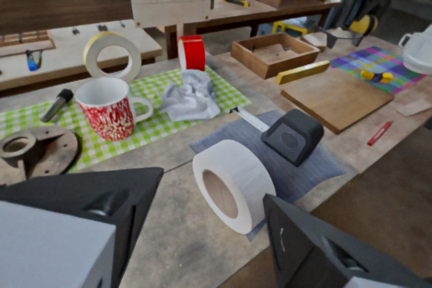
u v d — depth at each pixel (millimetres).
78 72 634
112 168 348
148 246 271
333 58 824
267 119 459
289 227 82
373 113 590
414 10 1626
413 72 789
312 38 870
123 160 360
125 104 339
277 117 467
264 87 640
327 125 527
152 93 494
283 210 91
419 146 1674
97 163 352
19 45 663
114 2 429
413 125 565
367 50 904
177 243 276
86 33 778
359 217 1219
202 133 418
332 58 823
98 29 767
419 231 1187
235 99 502
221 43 2767
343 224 1184
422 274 1035
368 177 1424
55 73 601
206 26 751
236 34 3026
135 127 414
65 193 55
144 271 252
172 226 291
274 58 763
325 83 649
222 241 282
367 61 825
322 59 810
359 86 653
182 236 283
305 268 68
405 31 2140
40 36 682
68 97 440
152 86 513
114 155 364
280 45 850
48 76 596
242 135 420
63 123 408
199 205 315
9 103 440
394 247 1116
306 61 734
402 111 601
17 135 328
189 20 544
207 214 306
